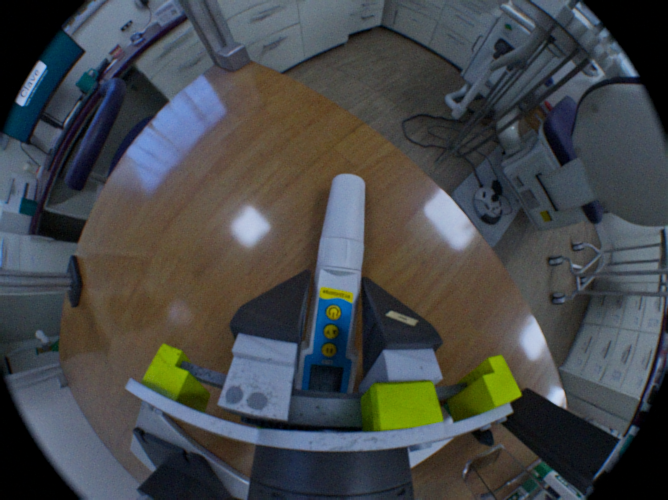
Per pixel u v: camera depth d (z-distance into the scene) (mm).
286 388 53
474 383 59
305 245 133
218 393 123
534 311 859
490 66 377
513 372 120
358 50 1048
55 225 480
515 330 124
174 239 135
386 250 132
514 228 909
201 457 103
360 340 127
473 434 110
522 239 903
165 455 95
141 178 142
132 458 103
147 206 139
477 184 899
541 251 893
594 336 600
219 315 129
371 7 757
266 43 690
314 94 145
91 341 125
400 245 132
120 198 141
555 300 808
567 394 733
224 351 127
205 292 131
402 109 982
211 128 144
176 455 96
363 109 982
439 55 1048
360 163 138
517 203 888
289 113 143
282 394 51
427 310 128
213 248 134
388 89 999
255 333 63
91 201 579
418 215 134
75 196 454
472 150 670
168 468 90
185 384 53
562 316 843
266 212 136
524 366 120
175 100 152
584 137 211
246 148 141
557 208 467
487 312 127
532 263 888
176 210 137
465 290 129
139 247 135
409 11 768
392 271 131
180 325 129
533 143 484
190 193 138
